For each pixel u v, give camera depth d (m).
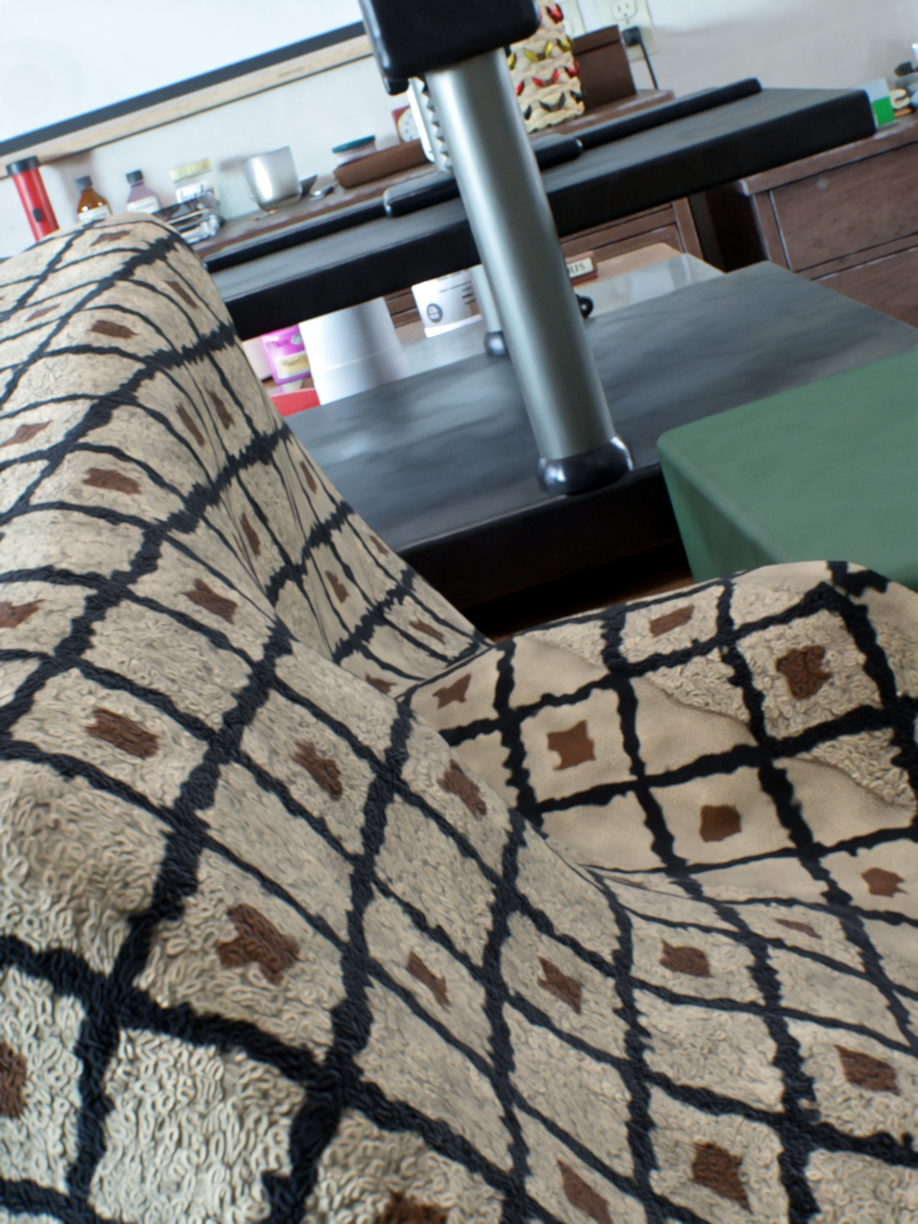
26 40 2.859
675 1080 0.273
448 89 0.590
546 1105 0.249
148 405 0.351
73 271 0.438
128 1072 0.215
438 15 0.575
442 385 0.905
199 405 0.381
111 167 2.925
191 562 0.298
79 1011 0.216
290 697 0.277
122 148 2.918
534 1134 0.238
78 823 0.222
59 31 2.857
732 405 0.666
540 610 0.647
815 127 0.622
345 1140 0.213
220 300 0.457
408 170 2.575
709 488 0.495
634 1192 0.247
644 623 0.405
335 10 2.857
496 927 0.278
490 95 0.589
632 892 0.332
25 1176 0.221
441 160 0.920
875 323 0.722
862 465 0.463
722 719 0.380
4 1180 0.223
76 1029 0.216
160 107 2.882
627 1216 0.240
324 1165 0.211
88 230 0.464
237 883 0.228
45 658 0.253
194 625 0.277
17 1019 0.217
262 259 0.753
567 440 0.617
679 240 2.496
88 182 2.849
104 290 0.411
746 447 0.516
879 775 0.371
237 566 0.320
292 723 0.271
